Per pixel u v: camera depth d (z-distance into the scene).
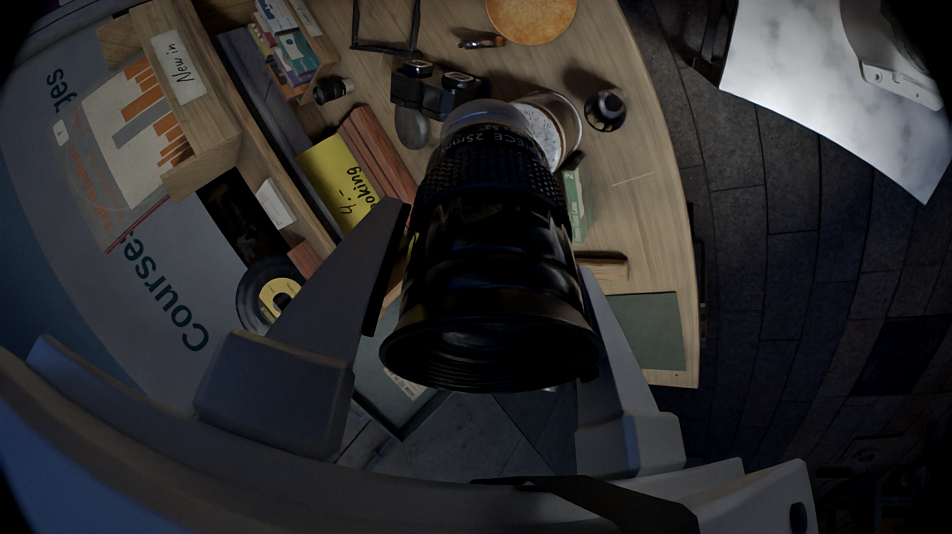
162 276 0.730
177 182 0.330
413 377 0.060
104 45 0.184
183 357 0.766
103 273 0.566
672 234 0.362
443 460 1.265
